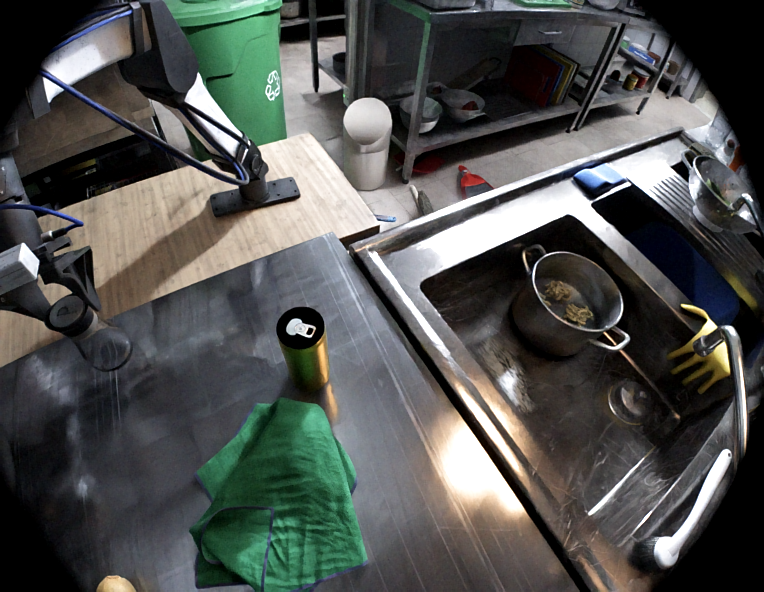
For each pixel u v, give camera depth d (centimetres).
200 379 46.7
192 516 37.7
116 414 43.3
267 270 57.4
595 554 37.5
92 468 39.4
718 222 65.4
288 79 269.9
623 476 57.4
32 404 42.8
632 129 265.9
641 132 265.1
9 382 44.0
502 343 71.1
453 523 39.0
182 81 43.6
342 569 35.3
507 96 226.8
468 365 50.6
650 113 289.8
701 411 57.8
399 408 46.2
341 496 38.4
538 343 68.5
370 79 194.7
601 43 270.7
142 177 153.4
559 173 74.9
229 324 51.6
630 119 276.2
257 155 67.8
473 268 66.2
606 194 75.0
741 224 60.9
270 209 78.1
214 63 143.6
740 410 28.1
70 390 44.4
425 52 143.3
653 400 65.5
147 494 38.4
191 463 40.8
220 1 136.5
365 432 44.3
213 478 39.6
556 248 77.7
